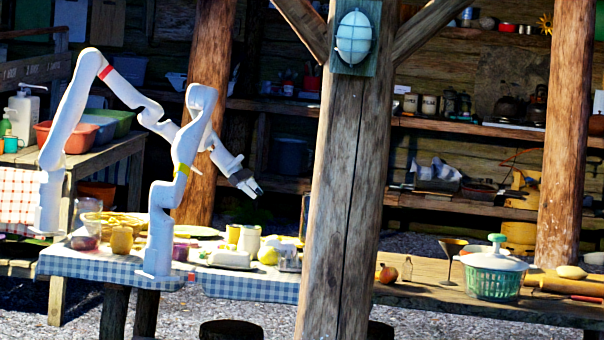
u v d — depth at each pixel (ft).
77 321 26.559
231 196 38.314
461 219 38.358
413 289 19.252
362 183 14.633
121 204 38.375
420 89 38.076
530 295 19.584
